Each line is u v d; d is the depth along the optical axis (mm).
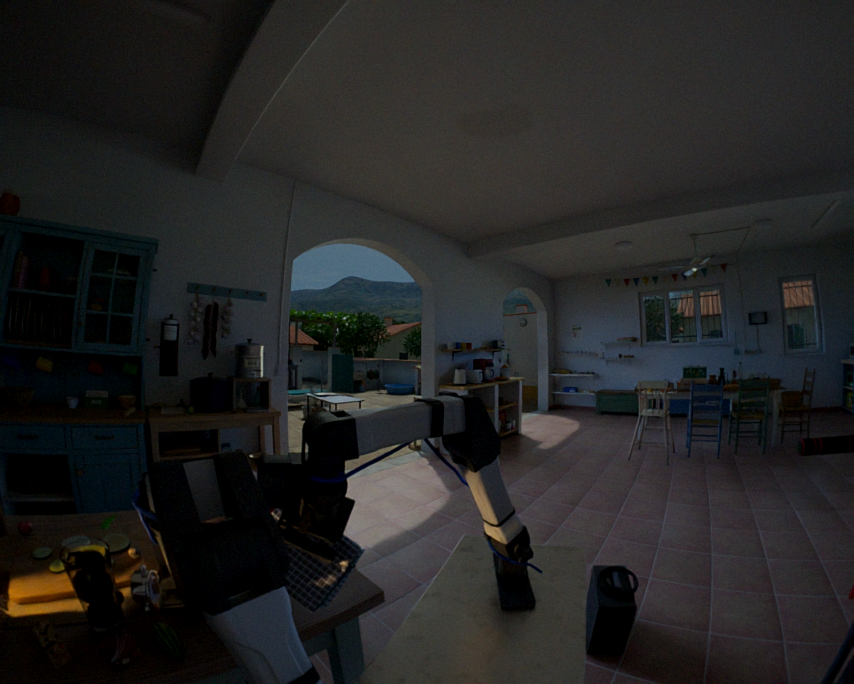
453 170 2720
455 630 409
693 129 1766
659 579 1190
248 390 2333
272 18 935
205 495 223
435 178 2864
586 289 6560
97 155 1468
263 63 1174
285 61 1189
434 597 502
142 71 1167
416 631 406
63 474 1020
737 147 1813
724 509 1671
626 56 1302
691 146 1965
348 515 445
